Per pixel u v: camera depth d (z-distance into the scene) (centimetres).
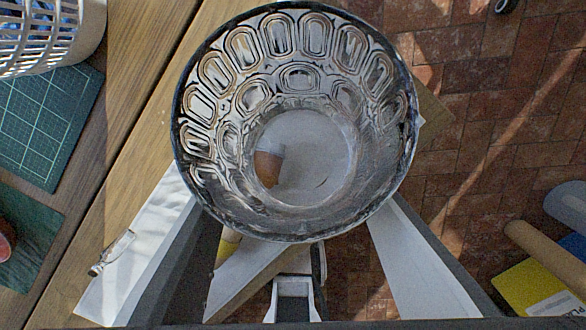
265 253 53.7
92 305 63.9
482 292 5.3
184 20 35.5
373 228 9.9
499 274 153.4
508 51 101.7
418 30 100.1
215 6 34.5
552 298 128.1
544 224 136.8
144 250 54.3
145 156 45.0
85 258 56.9
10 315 67.6
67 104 41.2
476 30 99.1
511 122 113.9
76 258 57.1
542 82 106.1
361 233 145.1
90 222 52.3
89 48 35.6
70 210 51.1
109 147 44.6
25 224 53.1
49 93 40.5
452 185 129.0
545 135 115.8
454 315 5.3
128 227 52.4
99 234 53.6
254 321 184.5
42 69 31.9
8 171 47.7
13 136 44.1
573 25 96.9
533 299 133.7
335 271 159.1
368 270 157.6
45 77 39.5
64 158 45.6
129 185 47.9
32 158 45.9
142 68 38.5
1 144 44.9
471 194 131.0
